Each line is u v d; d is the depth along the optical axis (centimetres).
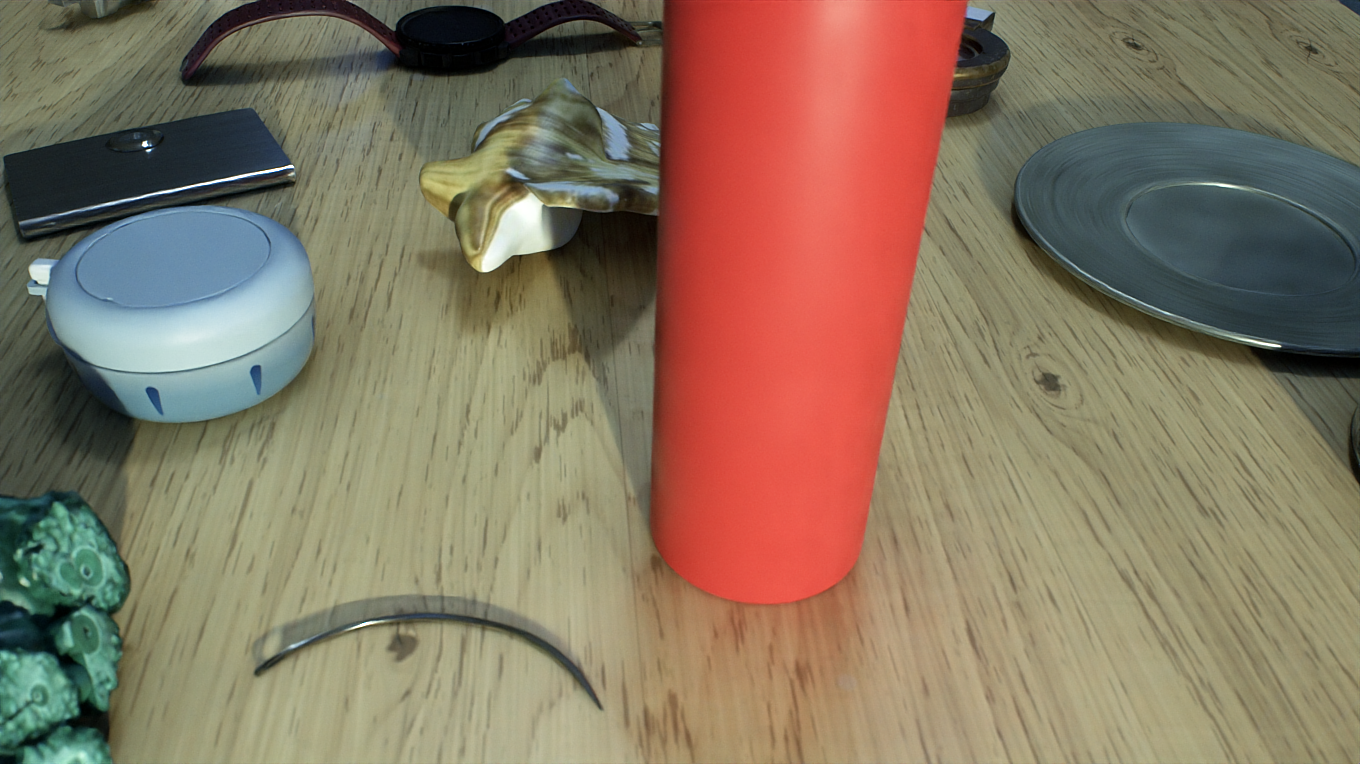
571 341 36.4
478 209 36.4
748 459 25.1
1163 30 59.8
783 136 20.4
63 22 55.5
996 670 26.8
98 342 30.2
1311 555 30.1
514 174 37.0
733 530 26.5
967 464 32.4
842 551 27.8
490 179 37.1
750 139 20.6
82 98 48.8
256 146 44.3
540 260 40.1
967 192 45.1
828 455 25.2
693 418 25.2
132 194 41.0
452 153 46.1
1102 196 44.5
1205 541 30.4
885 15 19.1
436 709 25.3
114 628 24.6
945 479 31.9
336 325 36.5
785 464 25.0
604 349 36.1
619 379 34.9
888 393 25.8
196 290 31.2
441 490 30.8
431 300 37.9
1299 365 36.8
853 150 20.6
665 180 22.9
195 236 33.3
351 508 30.1
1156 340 37.6
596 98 50.8
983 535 30.2
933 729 25.4
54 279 31.5
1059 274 40.6
